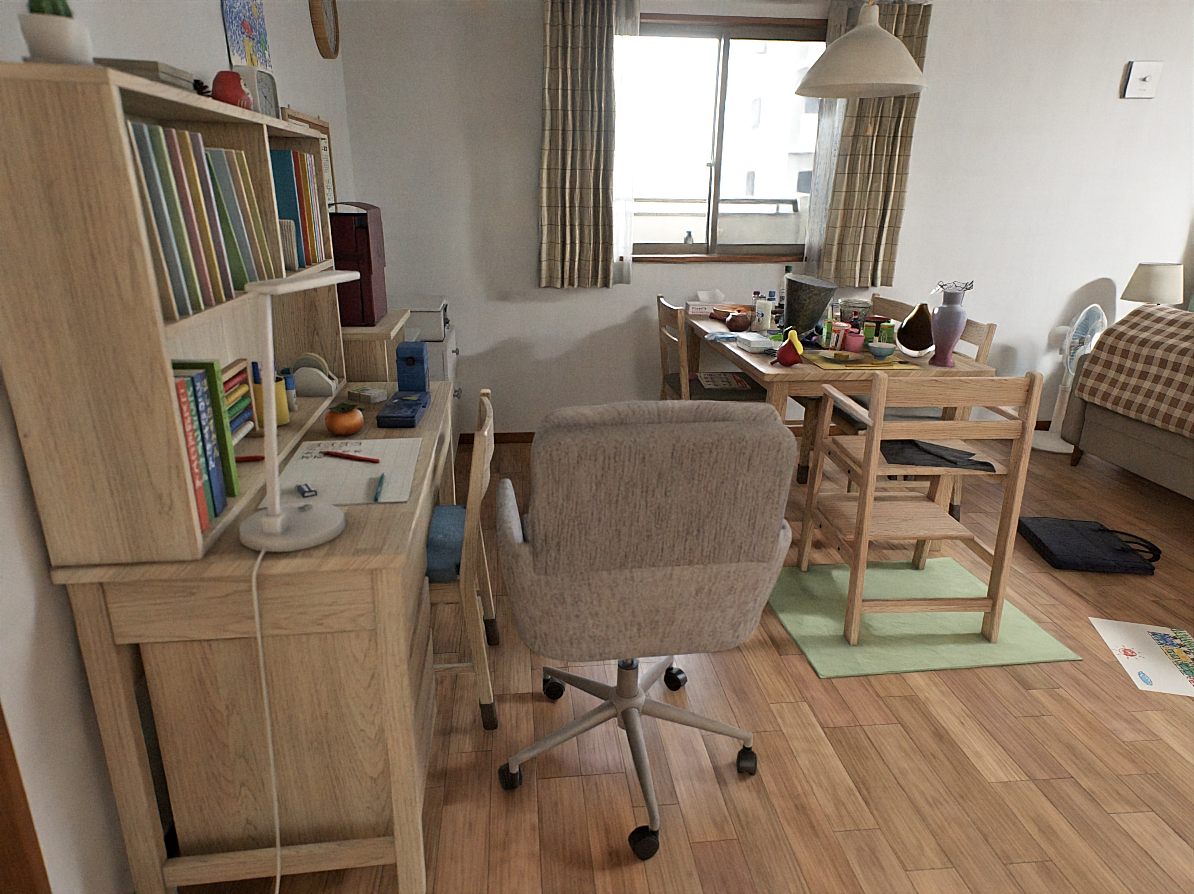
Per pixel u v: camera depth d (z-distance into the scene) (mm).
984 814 1685
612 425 1284
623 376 3980
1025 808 1705
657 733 1902
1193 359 3048
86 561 1155
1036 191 3916
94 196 995
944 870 1546
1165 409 3133
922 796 1728
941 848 1596
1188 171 3977
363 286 2260
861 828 1638
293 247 1723
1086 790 1762
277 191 1786
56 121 964
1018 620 2429
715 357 4005
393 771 1350
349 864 1413
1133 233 4052
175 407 1100
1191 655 2281
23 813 1096
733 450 1295
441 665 1847
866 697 2054
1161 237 4078
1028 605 2530
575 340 3887
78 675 1241
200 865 1373
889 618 2423
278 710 1362
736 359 2827
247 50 2118
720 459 1300
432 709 1754
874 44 2221
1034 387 2088
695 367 3827
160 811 1513
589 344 3902
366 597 1239
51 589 1174
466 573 1756
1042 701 2058
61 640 1197
